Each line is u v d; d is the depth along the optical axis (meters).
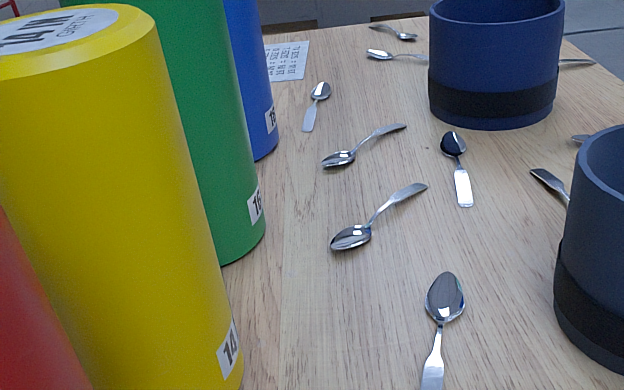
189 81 0.444
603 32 3.100
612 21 3.235
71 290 0.308
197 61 0.442
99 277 0.303
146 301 0.320
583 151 0.386
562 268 0.417
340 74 0.950
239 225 0.532
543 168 0.620
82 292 0.308
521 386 0.392
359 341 0.445
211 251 0.363
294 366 0.431
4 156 0.263
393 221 0.576
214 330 0.371
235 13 0.620
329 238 0.564
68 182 0.271
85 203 0.279
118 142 0.274
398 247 0.539
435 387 0.389
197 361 0.362
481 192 0.601
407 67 0.940
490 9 0.784
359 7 2.997
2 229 0.157
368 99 0.847
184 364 0.356
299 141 0.755
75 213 0.280
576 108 0.741
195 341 0.356
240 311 0.490
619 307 0.365
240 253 0.545
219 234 0.521
